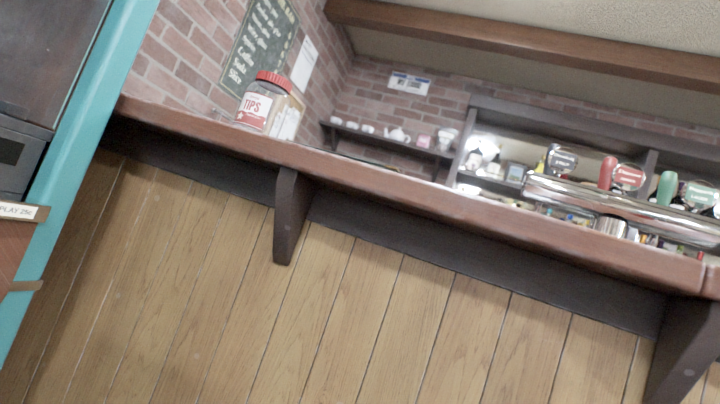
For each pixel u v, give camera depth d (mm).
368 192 655
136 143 934
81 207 944
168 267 860
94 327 874
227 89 1833
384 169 650
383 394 713
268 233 823
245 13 1797
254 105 832
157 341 833
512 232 585
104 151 961
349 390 727
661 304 637
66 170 709
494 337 690
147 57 1395
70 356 873
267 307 793
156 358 826
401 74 3069
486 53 2562
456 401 684
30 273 703
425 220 747
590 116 2703
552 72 2520
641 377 631
